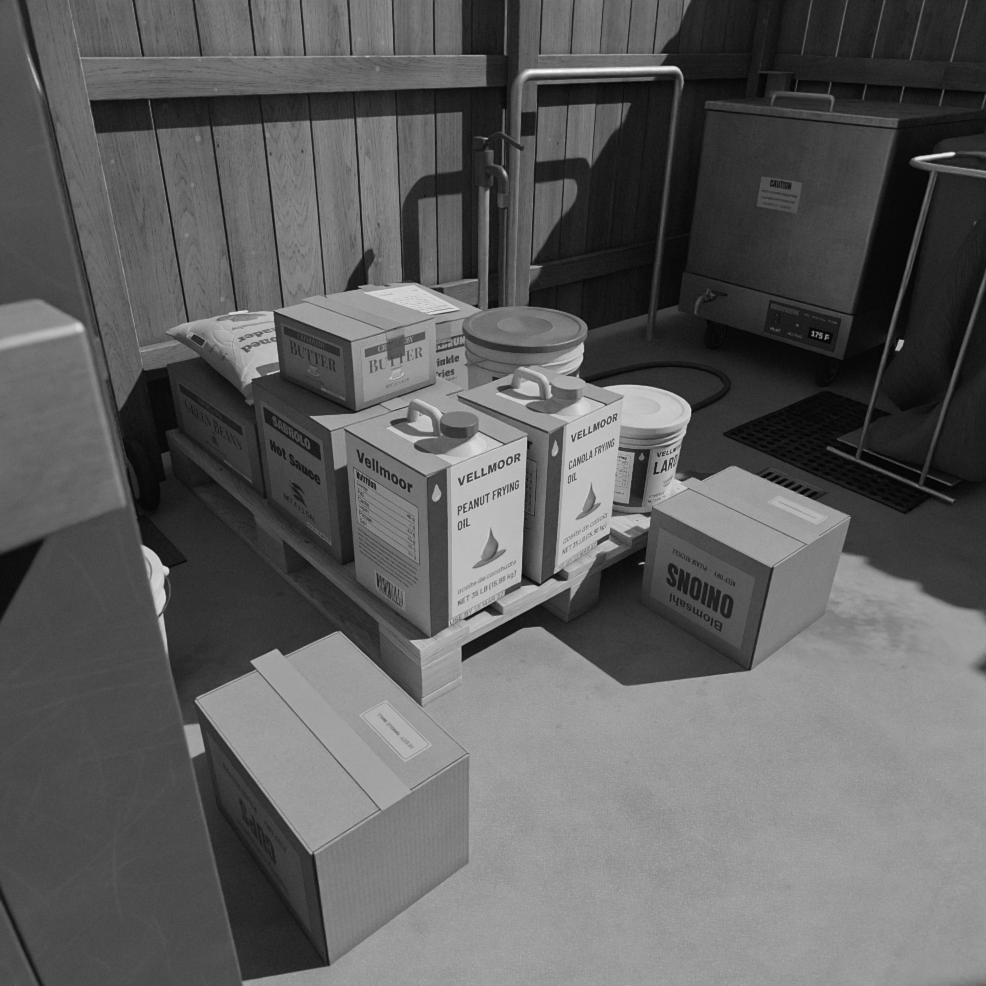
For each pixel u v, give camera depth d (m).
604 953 1.176
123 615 0.457
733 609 1.677
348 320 1.691
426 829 1.180
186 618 1.811
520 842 1.332
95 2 1.876
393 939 1.187
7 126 0.336
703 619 1.750
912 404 2.447
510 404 1.635
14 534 0.347
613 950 1.180
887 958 1.178
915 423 2.394
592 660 1.718
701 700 1.622
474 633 1.609
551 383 1.612
